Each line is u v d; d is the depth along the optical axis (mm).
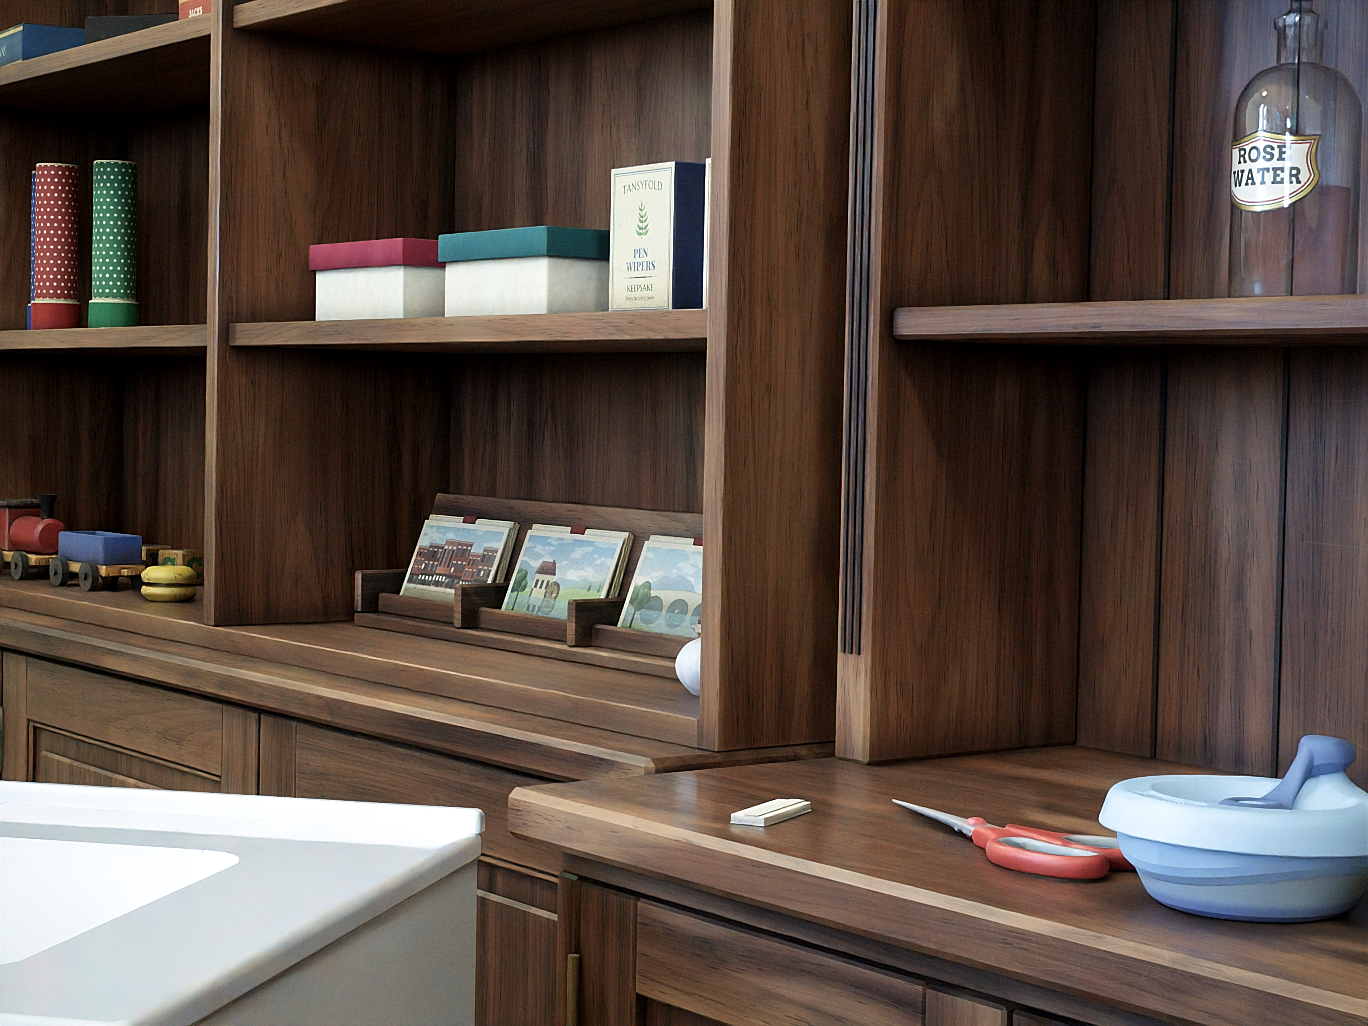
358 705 1829
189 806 1428
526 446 2190
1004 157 1579
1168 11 1577
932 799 1402
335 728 1900
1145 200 1594
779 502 1595
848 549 1540
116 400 2872
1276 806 1104
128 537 2522
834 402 1621
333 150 2202
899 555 1538
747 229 1569
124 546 2519
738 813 1309
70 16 2816
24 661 2380
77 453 2845
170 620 2218
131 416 2860
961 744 1579
